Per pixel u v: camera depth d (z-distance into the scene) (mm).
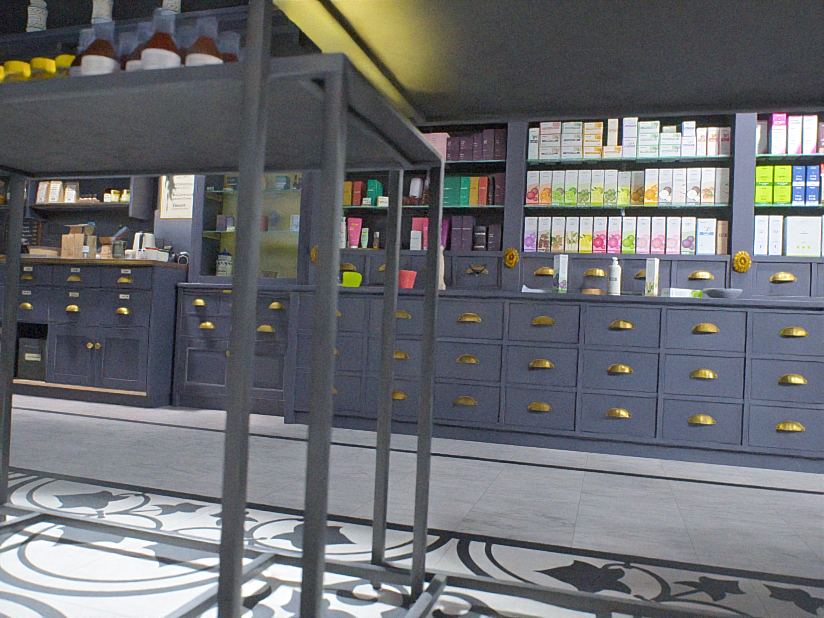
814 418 2940
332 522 1938
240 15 4357
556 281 3310
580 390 3238
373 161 1449
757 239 3266
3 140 1399
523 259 3568
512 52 1096
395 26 1020
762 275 3228
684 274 3334
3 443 1744
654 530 1999
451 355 3439
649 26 976
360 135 1249
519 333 3340
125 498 2071
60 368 4182
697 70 1128
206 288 4090
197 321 4110
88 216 4852
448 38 1054
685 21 953
